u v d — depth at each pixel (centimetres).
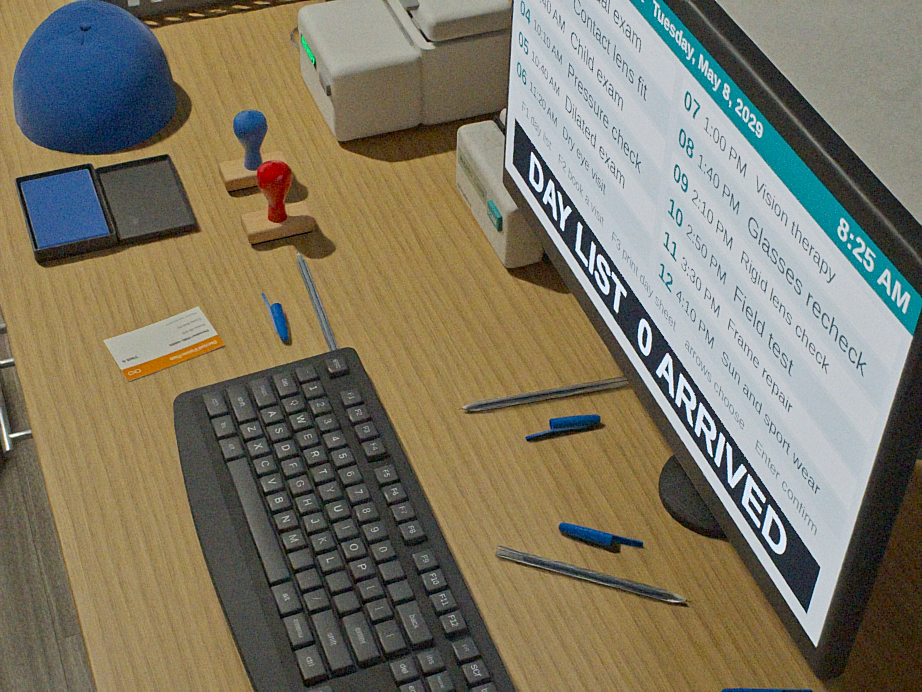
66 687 193.5
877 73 105.1
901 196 95.5
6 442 155.7
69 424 122.5
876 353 75.5
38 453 120.3
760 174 82.4
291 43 162.0
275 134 150.5
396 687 103.4
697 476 99.9
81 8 148.4
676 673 106.8
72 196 140.8
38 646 197.8
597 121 101.7
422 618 106.7
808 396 83.1
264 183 134.6
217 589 109.6
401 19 148.4
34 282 134.4
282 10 166.5
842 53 106.8
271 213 137.7
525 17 109.7
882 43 107.8
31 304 132.4
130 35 148.0
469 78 148.8
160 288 134.2
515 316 132.5
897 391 74.6
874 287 74.3
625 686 106.0
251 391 122.7
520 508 117.2
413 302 133.5
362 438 118.6
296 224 138.3
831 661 88.9
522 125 115.4
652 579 112.6
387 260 137.4
